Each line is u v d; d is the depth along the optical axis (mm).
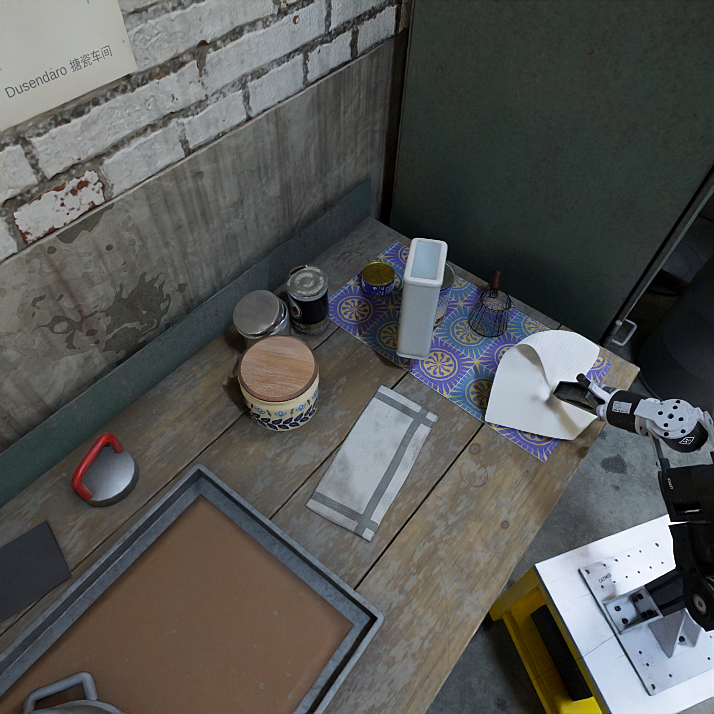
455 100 995
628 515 1736
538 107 903
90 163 678
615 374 1015
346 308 1089
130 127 694
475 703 1431
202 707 692
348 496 860
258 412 887
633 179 877
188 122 759
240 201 923
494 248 1154
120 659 720
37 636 732
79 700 679
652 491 1786
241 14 733
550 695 1322
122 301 836
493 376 1003
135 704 693
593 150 889
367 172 1193
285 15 792
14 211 636
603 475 1813
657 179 853
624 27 757
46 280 714
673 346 1849
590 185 929
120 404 924
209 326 1002
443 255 866
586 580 1154
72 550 804
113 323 846
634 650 1080
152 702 694
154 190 771
